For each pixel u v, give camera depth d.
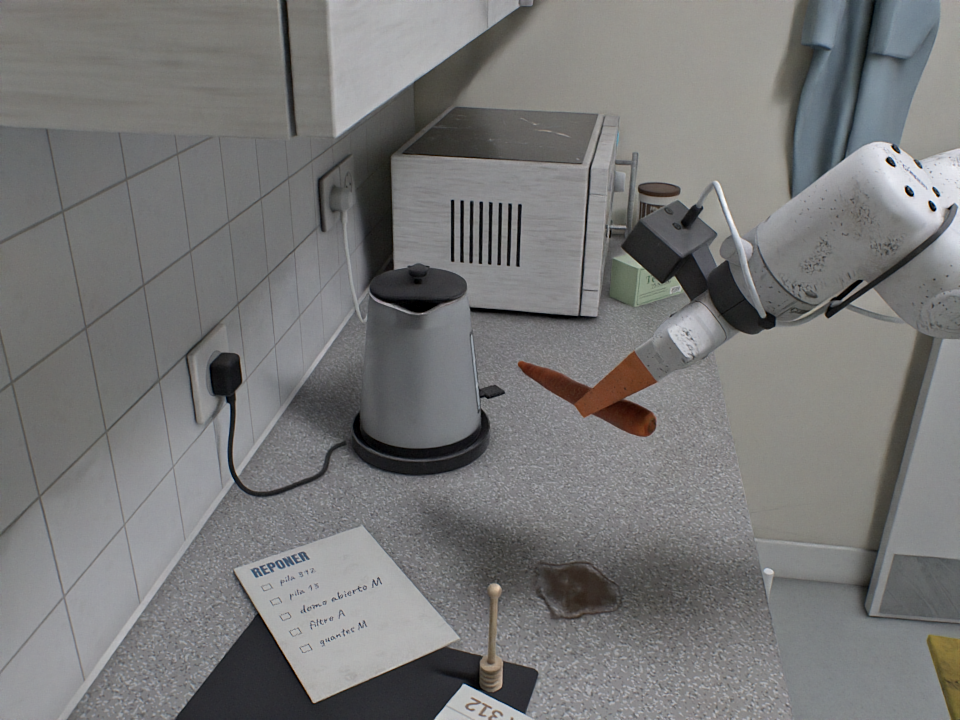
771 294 0.645
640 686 0.789
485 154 1.456
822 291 0.634
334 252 1.415
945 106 1.786
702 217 1.952
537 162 1.419
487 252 1.490
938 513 2.036
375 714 0.754
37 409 0.681
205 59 0.370
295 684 0.782
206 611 0.867
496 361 1.378
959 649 0.965
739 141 1.872
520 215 1.452
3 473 0.646
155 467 0.876
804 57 1.784
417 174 1.453
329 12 0.357
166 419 0.891
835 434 2.133
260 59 0.367
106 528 0.793
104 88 0.382
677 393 1.292
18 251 0.644
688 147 1.892
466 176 1.440
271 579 0.904
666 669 0.808
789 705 0.773
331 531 0.984
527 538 0.979
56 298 0.694
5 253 0.630
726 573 0.931
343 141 1.418
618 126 1.763
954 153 0.653
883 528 2.226
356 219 1.528
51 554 0.713
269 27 0.361
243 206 1.042
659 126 1.881
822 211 0.604
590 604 0.884
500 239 1.476
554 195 1.428
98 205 0.742
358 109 0.409
